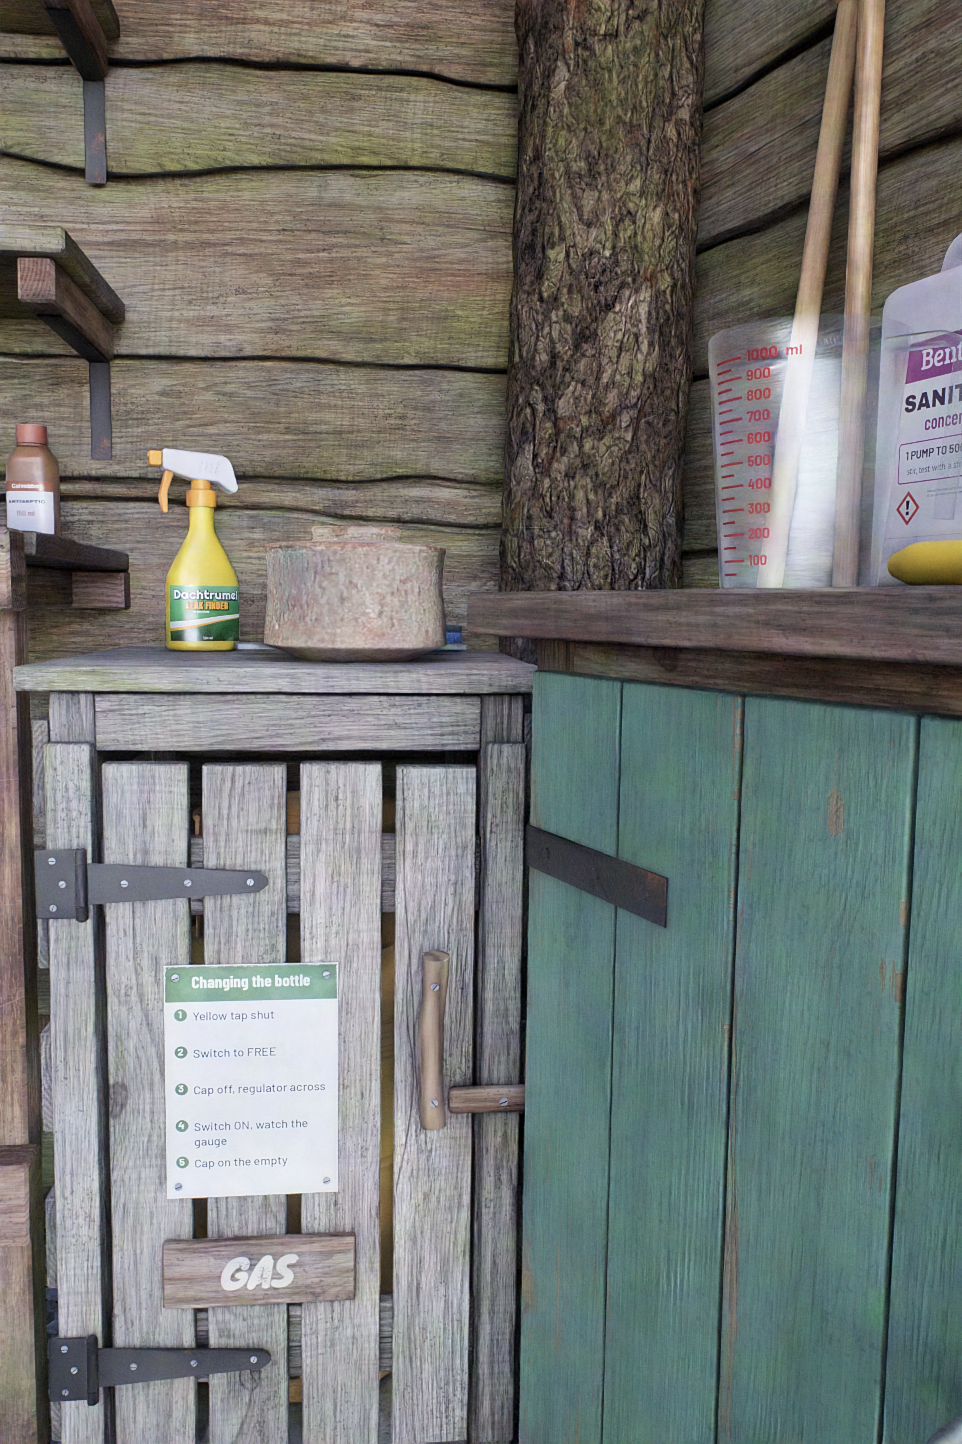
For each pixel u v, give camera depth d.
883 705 0.478
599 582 1.217
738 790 0.540
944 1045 0.429
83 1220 0.957
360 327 1.374
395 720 0.961
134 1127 0.955
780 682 0.537
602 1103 0.660
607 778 0.644
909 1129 0.447
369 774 0.946
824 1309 0.494
